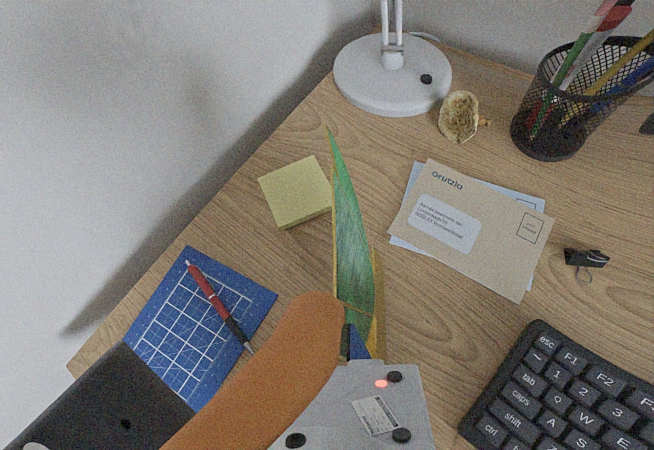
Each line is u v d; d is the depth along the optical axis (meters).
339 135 0.480
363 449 0.095
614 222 0.325
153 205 0.511
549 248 0.338
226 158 0.562
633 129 0.354
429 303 0.365
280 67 0.529
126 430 0.052
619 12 0.272
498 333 0.327
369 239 0.413
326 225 0.437
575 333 0.301
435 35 0.544
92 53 0.332
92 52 0.331
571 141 0.368
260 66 0.500
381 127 0.465
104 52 0.340
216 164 0.554
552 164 0.368
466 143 0.416
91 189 0.425
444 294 0.362
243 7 0.419
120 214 0.478
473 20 0.474
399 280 0.385
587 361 0.271
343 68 0.501
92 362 0.464
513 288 0.334
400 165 0.435
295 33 0.507
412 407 0.123
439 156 0.422
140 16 0.341
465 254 0.365
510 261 0.345
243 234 0.467
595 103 0.319
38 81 0.311
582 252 0.314
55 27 0.292
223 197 0.498
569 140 0.337
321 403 0.138
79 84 0.342
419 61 0.463
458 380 0.326
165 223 0.548
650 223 0.315
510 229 0.356
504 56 0.482
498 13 0.442
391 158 0.443
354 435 0.100
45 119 0.338
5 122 0.311
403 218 0.405
